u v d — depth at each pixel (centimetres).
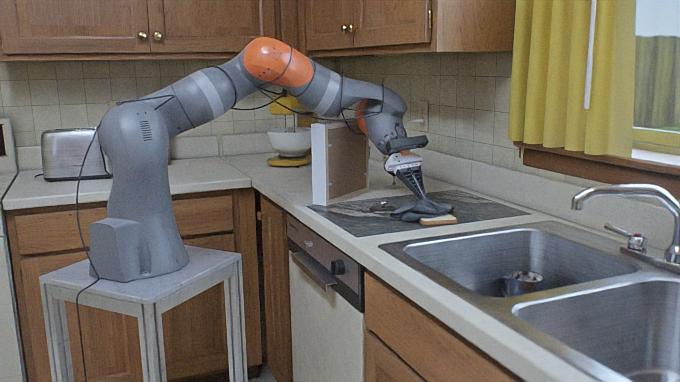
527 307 108.5
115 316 225.0
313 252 180.5
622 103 139.1
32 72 252.7
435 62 220.0
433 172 225.9
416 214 163.0
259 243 269.1
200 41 245.8
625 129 139.2
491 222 163.4
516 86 167.8
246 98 289.6
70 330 219.4
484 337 98.2
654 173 138.2
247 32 252.9
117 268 151.5
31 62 251.9
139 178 151.1
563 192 164.1
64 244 212.8
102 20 230.5
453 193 199.6
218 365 244.4
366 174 202.2
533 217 167.9
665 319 120.2
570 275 145.7
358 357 156.7
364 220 167.2
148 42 238.2
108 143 149.9
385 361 139.4
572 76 147.8
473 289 152.4
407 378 129.8
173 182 226.3
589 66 139.9
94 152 232.5
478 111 198.6
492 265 153.8
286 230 207.9
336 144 185.8
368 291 144.8
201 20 244.4
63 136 228.5
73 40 227.9
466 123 205.6
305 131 269.3
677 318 118.9
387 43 185.9
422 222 161.0
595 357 116.5
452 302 109.6
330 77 174.3
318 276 169.5
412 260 132.4
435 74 220.8
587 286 115.7
